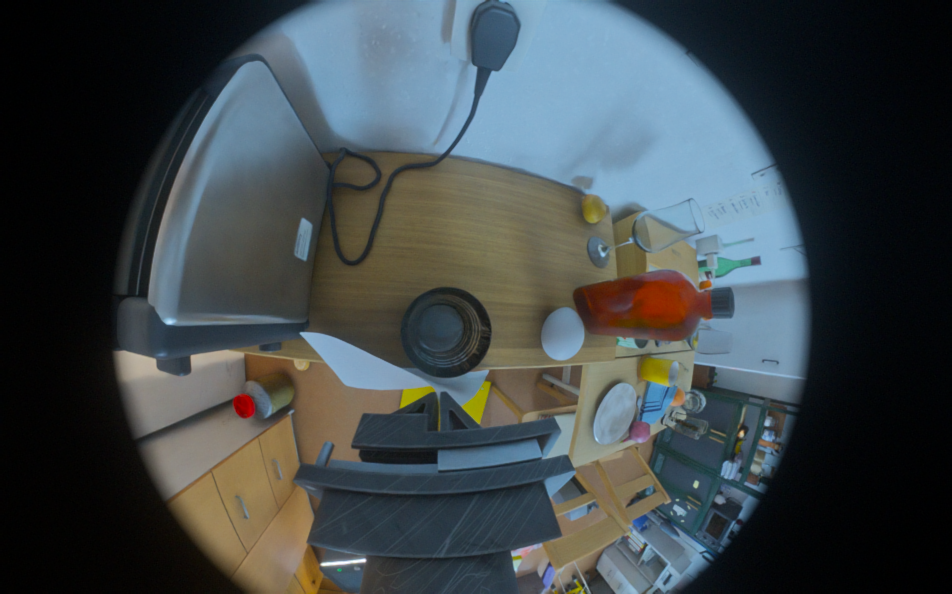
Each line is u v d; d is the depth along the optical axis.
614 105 0.139
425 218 0.259
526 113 0.182
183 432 0.403
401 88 0.152
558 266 0.298
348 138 0.219
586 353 0.308
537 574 1.216
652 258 0.306
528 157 0.263
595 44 0.082
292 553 0.543
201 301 0.073
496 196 0.280
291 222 0.156
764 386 0.725
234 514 0.350
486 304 0.274
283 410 0.876
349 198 0.238
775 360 0.355
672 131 0.138
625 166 0.229
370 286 0.244
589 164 0.249
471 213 0.272
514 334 0.281
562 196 0.305
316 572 0.738
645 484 0.598
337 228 0.235
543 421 0.071
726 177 0.154
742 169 0.125
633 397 0.456
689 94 0.086
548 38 0.089
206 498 0.274
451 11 0.074
